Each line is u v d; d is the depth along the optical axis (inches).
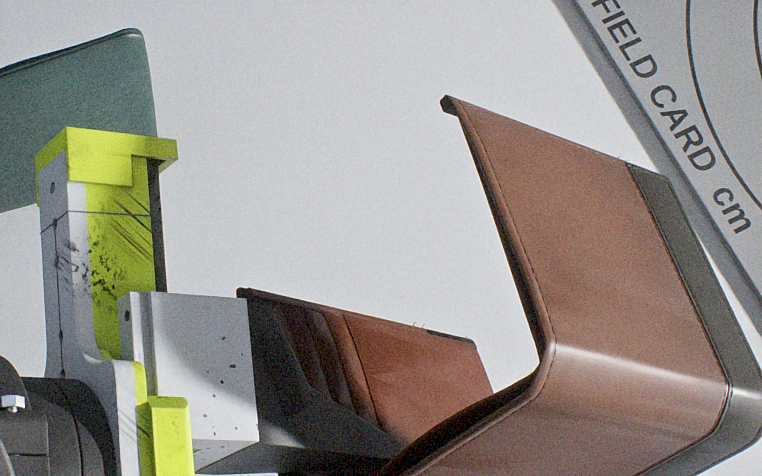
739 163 32.76
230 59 33.93
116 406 17.70
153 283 19.29
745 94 33.22
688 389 20.05
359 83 33.69
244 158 33.24
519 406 18.60
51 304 19.26
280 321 21.75
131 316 18.61
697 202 32.70
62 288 19.05
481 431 18.90
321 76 33.76
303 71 33.81
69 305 18.86
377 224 32.73
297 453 19.43
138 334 18.58
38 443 16.79
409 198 32.88
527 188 19.81
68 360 18.76
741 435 20.96
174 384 18.52
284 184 33.04
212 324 18.96
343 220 32.77
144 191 19.61
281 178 33.09
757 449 31.13
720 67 33.42
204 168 33.20
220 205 32.94
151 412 17.76
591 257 19.96
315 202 32.91
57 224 19.31
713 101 33.19
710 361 20.56
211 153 33.29
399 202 32.86
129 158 19.58
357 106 33.53
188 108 33.62
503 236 19.30
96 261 19.06
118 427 17.63
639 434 20.07
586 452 20.14
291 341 21.66
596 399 19.10
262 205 32.92
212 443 18.68
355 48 33.94
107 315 18.91
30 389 17.80
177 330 18.74
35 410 17.53
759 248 32.19
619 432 19.87
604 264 20.09
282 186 33.03
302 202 32.91
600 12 33.87
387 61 33.83
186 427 17.88
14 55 34.09
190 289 32.41
